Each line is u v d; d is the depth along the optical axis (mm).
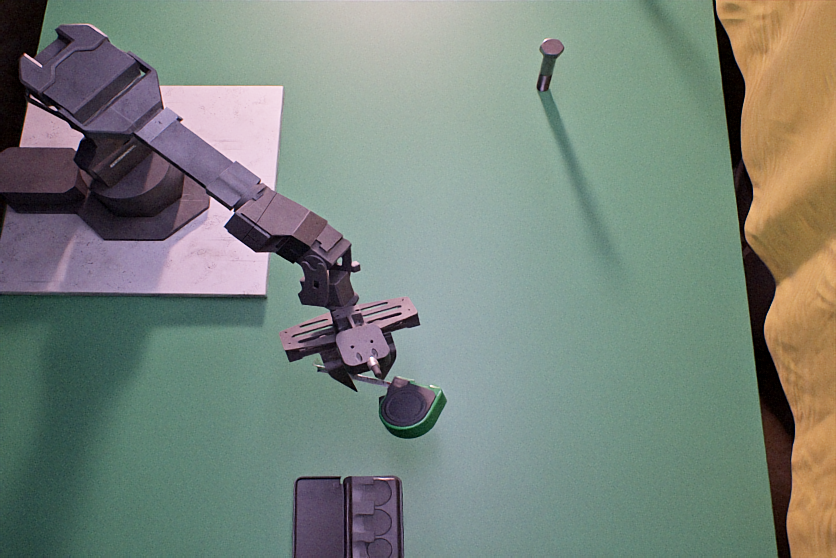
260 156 1347
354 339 911
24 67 895
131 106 908
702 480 1177
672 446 1194
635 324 1256
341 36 1442
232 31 1450
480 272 1290
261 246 911
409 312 995
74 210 1312
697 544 1149
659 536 1153
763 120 1259
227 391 1235
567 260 1293
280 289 1288
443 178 1346
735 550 1145
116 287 1276
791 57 1167
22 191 1275
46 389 1242
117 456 1207
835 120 1041
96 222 1304
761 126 1267
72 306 1286
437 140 1369
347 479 1143
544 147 1361
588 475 1183
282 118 1386
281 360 1250
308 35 1444
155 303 1284
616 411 1213
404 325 1004
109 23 1461
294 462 1198
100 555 1161
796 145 1164
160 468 1199
